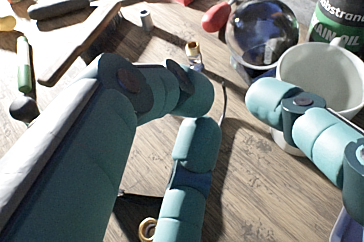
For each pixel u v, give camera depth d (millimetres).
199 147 115
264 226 283
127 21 525
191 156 114
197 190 110
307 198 296
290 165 321
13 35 530
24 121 342
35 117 349
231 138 350
